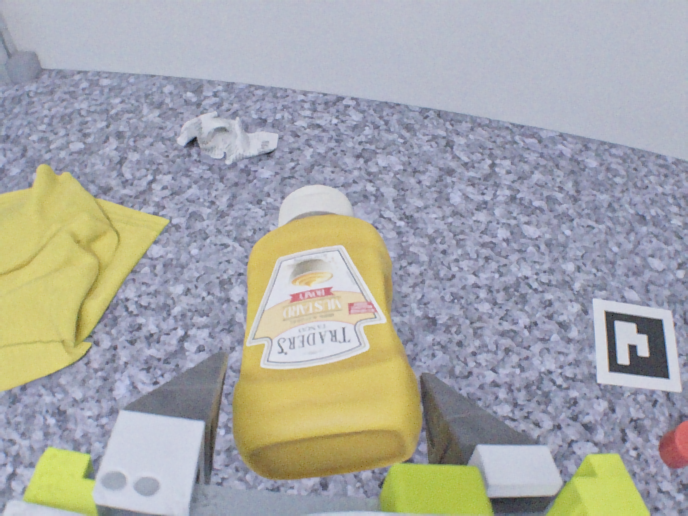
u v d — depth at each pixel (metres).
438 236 0.542
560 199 0.577
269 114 0.647
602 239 0.545
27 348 0.446
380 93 0.657
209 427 0.144
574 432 0.422
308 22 0.592
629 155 0.626
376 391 0.182
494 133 0.637
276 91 0.674
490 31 0.555
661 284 0.512
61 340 0.430
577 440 0.418
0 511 0.361
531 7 0.519
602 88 0.577
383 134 0.629
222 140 0.607
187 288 0.498
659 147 0.622
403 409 0.180
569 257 0.530
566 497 0.130
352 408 0.178
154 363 0.452
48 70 0.713
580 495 0.124
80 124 0.637
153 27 0.631
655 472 0.398
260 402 0.186
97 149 0.609
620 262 0.528
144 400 0.149
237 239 0.533
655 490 0.388
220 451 0.409
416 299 0.497
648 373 0.453
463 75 0.610
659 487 0.390
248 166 0.594
